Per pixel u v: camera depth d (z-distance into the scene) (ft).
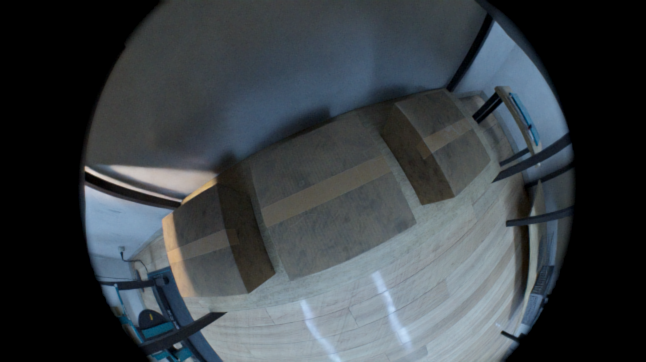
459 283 1.587
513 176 1.850
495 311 1.079
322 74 1.155
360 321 1.643
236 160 1.755
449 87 1.715
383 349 1.429
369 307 1.696
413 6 0.491
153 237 2.050
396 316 1.605
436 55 1.126
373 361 1.354
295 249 0.894
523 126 0.694
